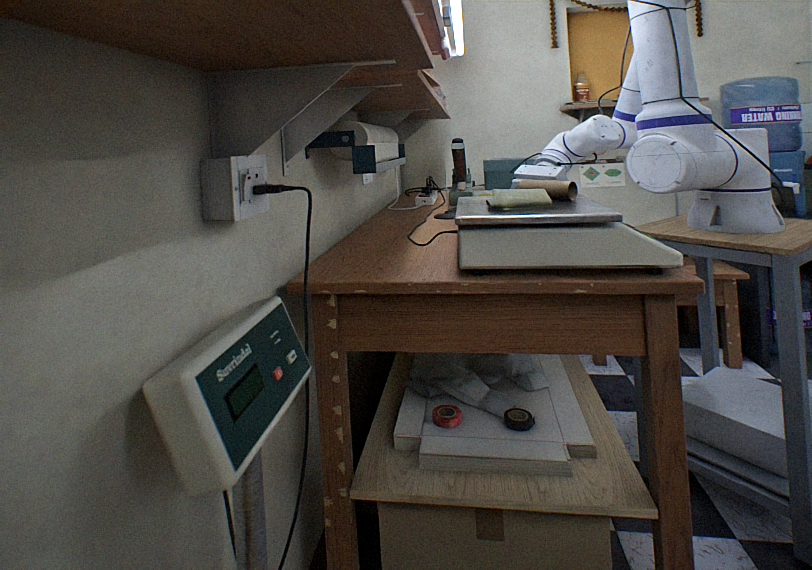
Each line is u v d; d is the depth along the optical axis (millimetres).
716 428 1157
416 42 527
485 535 843
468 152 2372
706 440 1176
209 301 627
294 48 529
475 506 790
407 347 812
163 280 538
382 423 1013
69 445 403
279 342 574
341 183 1302
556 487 804
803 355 973
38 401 378
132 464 473
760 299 1811
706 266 1432
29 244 379
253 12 385
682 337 2101
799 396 964
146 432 495
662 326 745
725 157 1093
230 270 685
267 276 805
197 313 598
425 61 651
